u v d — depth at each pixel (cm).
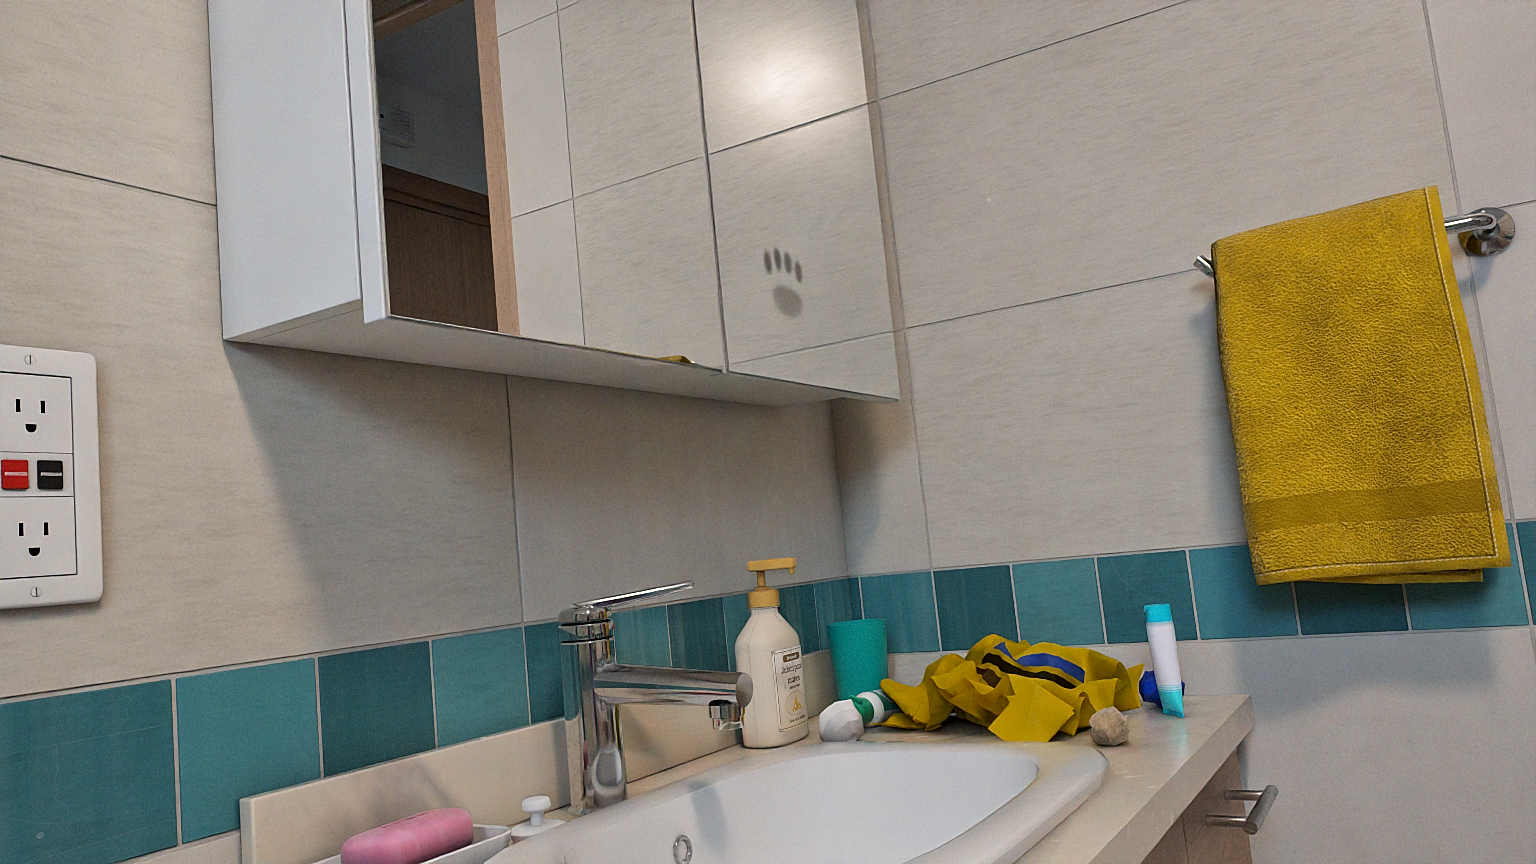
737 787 92.1
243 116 73.2
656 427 113.0
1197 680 121.6
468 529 89.5
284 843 70.5
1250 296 111.6
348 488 80.3
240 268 72.7
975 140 137.6
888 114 143.8
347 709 77.7
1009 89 135.6
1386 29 115.0
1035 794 74.2
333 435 79.9
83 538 63.6
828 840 95.8
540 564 96.0
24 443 61.7
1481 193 110.1
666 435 114.3
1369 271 106.3
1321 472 107.1
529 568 94.8
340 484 79.8
